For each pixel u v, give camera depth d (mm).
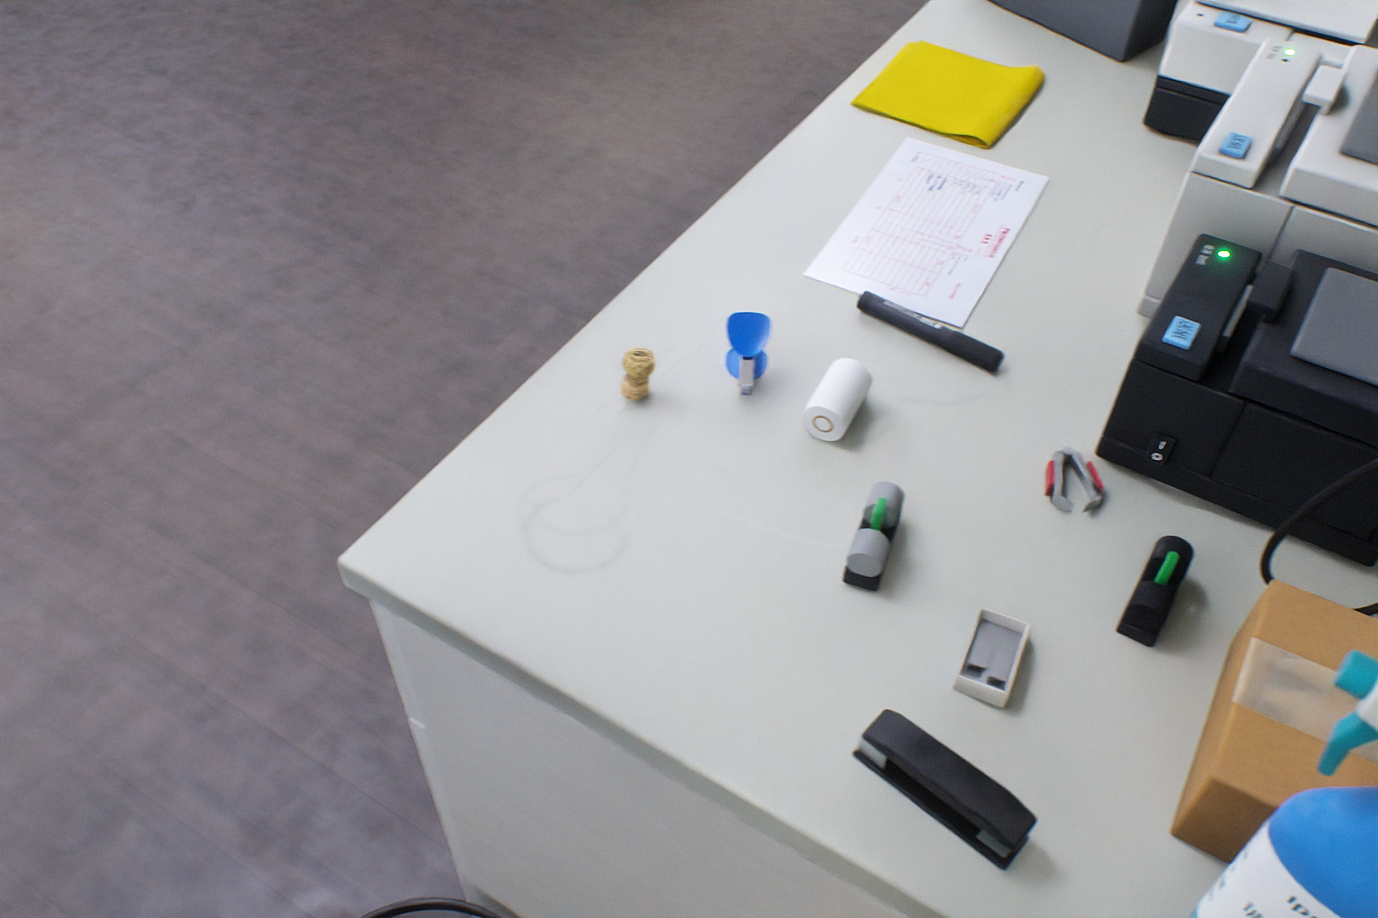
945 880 634
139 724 1546
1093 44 1238
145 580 1704
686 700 707
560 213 2321
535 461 839
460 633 742
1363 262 819
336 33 2799
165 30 2799
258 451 1879
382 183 2384
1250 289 797
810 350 922
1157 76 1098
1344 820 480
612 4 2913
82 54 2718
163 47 2745
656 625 744
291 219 2298
